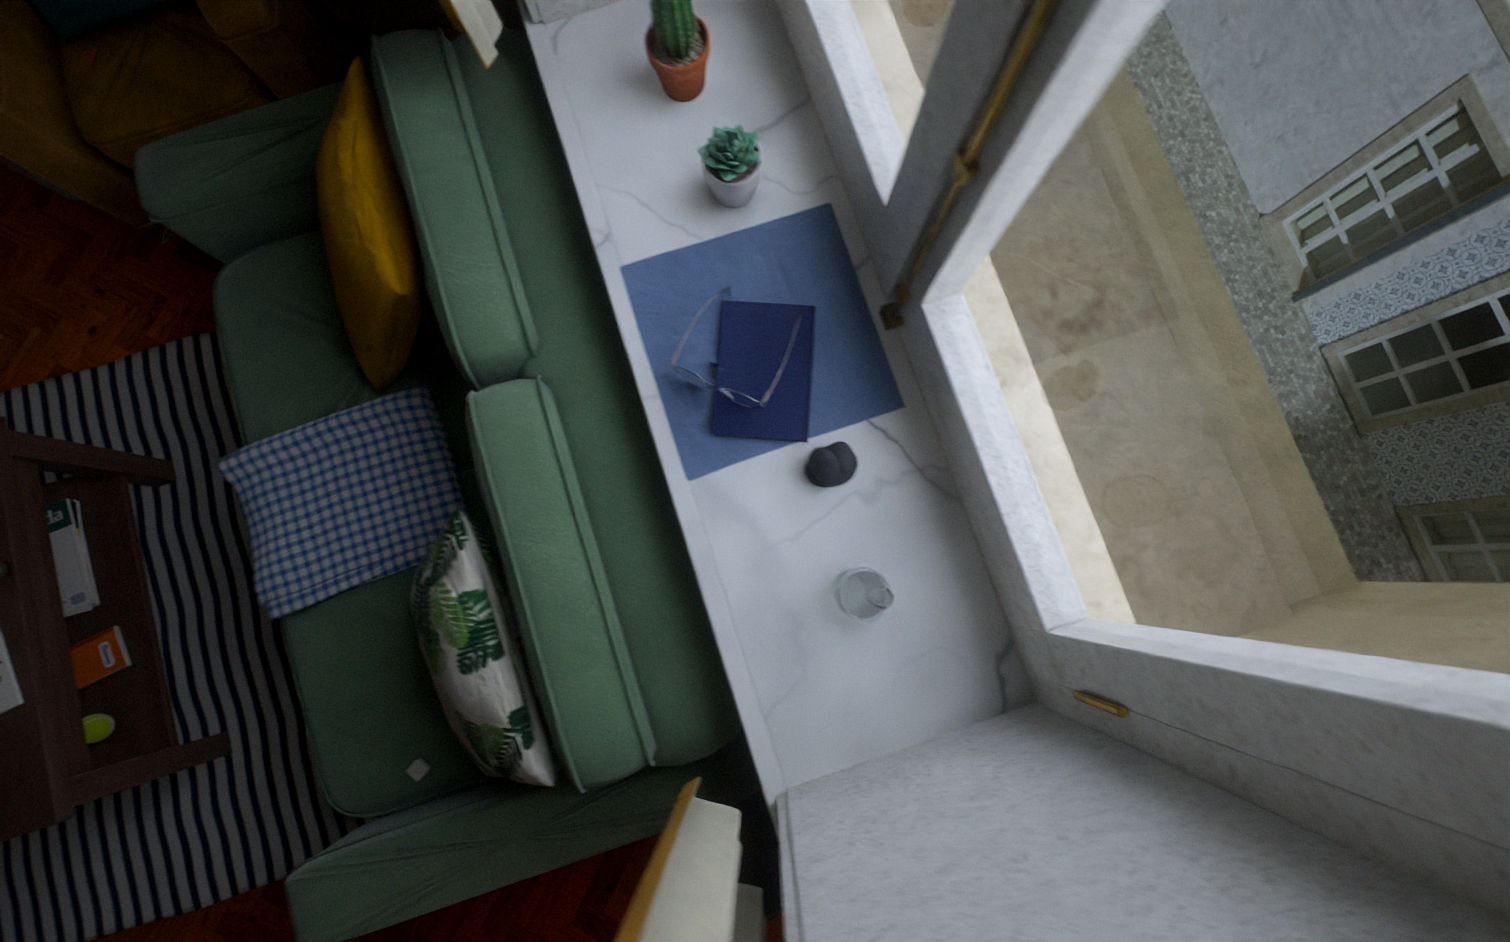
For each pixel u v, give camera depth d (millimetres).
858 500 823
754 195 866
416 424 1243
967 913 424
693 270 866
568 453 894
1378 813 339
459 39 1033
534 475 867
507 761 872
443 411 1267
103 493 1566
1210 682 433
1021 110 436
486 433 869
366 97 994
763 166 886
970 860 486
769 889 1422
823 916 477
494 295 905
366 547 1215
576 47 914
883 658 796
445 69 968
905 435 833
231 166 1174
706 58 836
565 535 861
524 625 842
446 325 895
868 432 834
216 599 1661
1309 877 355
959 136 506
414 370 1283
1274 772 408
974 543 813
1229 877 376
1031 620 703
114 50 1394
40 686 1230
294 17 1334
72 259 1799
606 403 926
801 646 800
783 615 805
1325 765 357
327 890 1011
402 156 924
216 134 1186
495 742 877
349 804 1181
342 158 984
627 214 879
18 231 1813
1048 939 375
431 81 957
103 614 1527
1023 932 388
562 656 835
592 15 920
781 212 876
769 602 807
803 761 782
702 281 864
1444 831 305
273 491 1231
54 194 1826
